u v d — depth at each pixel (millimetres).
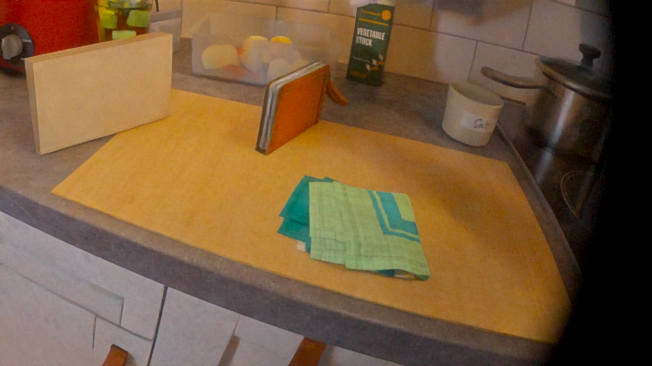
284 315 238
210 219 317
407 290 200
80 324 462
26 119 530
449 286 187
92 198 362
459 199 263
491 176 275
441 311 173
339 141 398
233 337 329
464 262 200
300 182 337
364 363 233
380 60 507
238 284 257
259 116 477
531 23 366
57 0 587
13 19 627
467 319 157
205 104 524
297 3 665
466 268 194
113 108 457
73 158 434
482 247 204
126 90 456
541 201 214
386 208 267
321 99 427
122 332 417
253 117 476
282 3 685
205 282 276
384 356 188
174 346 371
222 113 495
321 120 449
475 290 173
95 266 421
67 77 423
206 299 280
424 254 223
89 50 427
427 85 512
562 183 214
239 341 326
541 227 190
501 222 217
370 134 401
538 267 157
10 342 625
